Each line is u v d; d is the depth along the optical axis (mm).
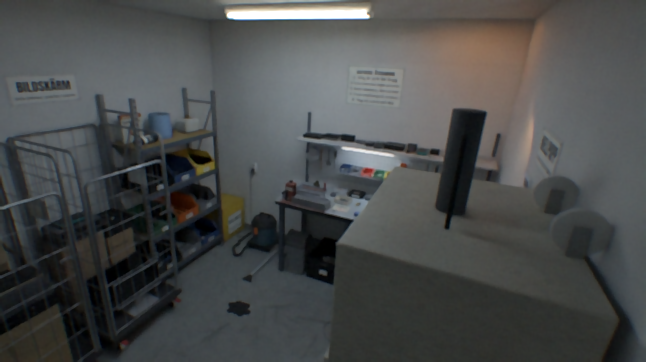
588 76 1220
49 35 2527
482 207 1169
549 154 1515
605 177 930
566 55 1567
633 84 874
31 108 2505
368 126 3541
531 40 2673
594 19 1276
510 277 788
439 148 3301
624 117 888
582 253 869
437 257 856
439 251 884
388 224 1017
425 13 2685
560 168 1334
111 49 2976
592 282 783
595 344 703
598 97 1090
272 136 4090
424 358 894
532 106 2124
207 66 4091
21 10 2347
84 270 2787
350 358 1007
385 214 1083
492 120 3034
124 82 3144
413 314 869
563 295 733
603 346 697
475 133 1007
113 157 3132
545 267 833
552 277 795
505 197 1267
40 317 2114
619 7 1062
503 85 2919
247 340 2865
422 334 875
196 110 4054
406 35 3129
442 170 1100
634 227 744
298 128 3904
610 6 1139
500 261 851
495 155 3108
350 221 3165
